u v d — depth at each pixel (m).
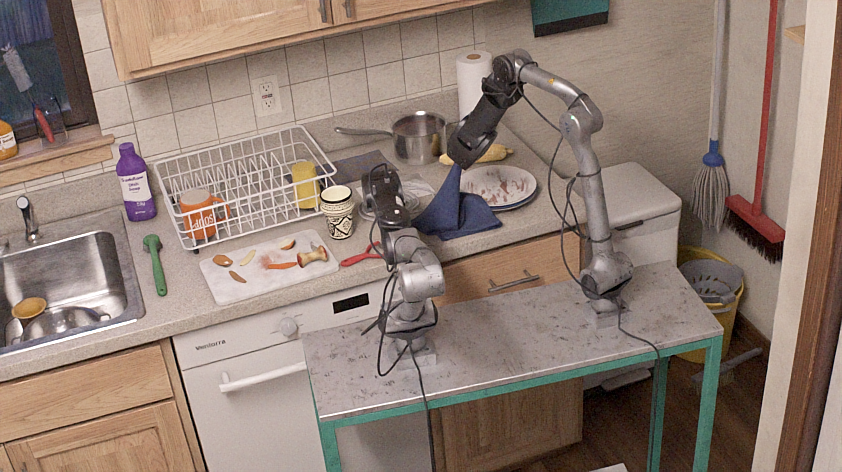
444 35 2.937
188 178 2.840
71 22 2.620
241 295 2.368
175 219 2.710
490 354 2.254
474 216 2.578
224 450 2.578
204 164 2.838
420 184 2.762
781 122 3.042
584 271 2.269
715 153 3.334
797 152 1.967
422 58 2.947
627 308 2.308
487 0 2.591
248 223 2.661
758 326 3.446
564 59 3.116
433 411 2.777
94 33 2.574
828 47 1.793
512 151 2.832
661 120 3.357
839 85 1.769
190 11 2.315
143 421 2.436
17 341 2.618
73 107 2.739
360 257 2.467
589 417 3.283
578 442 3.191
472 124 2.404
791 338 2.141
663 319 2.306
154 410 2.432
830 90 1.795
